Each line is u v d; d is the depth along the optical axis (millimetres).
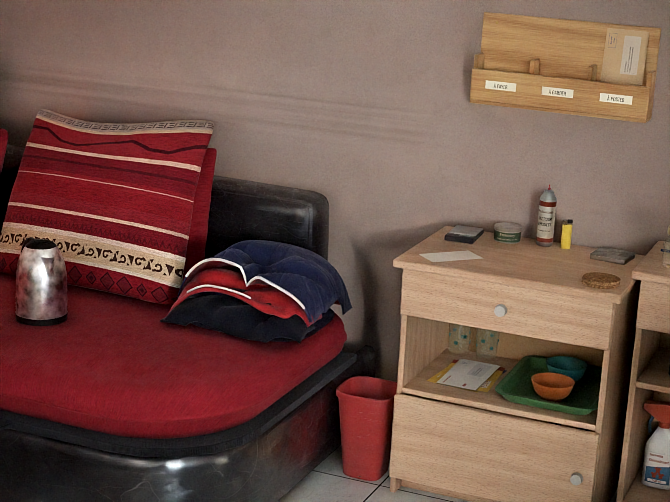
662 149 3751
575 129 3830
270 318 3562
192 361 3406
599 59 3754
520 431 3619
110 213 3834
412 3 3929
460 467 3708
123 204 3828
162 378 3329
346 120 4086
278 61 4128
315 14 4050
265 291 3620
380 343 4205
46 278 3569
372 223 4127
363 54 4020
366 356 4081
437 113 3973
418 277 3633
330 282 3755
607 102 3704
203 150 3855
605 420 3583
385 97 4023
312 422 3746
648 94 3658
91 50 4366
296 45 4094
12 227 3979
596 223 3866
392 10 3957
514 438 3629
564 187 3879
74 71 4407
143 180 3831
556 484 3613
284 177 4205
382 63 4004
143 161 3851
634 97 3674
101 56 4357
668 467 3731
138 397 3273
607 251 3756
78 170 3905
